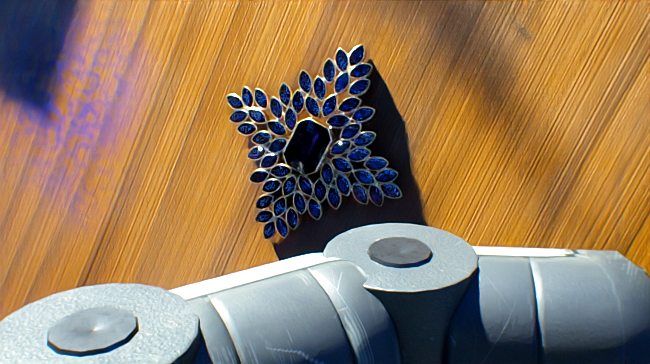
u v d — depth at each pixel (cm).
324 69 27.9
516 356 10.2
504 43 26.9
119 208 31.3
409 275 10.3
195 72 29.8
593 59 26.3
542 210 27.2
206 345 9.0
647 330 10.2
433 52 27.5
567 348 10.1
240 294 9.7
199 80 29.8
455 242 11.3
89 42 30.7
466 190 27.8
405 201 28.4
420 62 27.7
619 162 26.5
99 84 30.8
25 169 32.1
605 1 26.0
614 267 10.7
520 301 10.3
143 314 9.3
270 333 9.3
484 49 27.1
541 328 10.2
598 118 26.5
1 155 32.3
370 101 28.3
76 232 31.9
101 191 31.4
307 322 9.5
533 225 27.4
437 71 27.6
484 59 27.1
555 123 26.8
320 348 9.5
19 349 8.7
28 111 31.7
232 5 29.1
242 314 9.4
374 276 10.3
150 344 8.7
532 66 26.8
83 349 8.6
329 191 28.2
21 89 31.7
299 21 28.6
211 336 9.1
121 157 31.0
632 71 26.1
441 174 28.0
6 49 31.6
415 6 27.5
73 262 32.1
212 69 29.6
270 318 9.5
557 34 26.5
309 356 9.4
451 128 27.7
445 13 27.3
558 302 10.3
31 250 32.5
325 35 28.4
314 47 28.6
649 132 26.1
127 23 30.2
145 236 31.1
